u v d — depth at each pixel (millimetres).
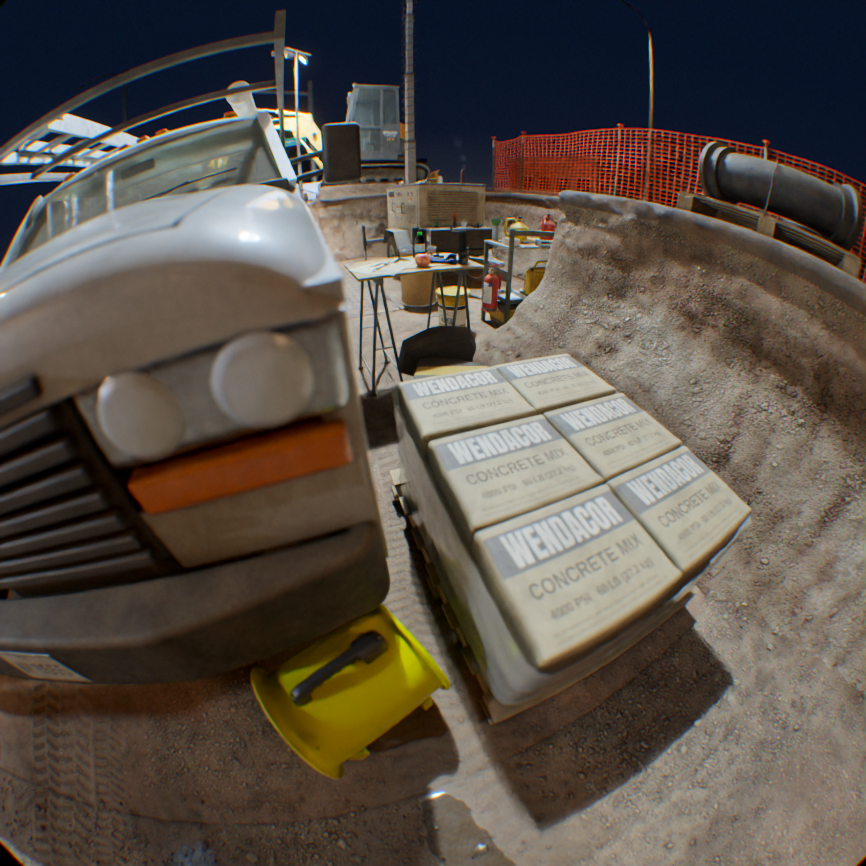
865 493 577
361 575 572
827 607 616
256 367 339
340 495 530
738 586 977
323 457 451
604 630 543
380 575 631
